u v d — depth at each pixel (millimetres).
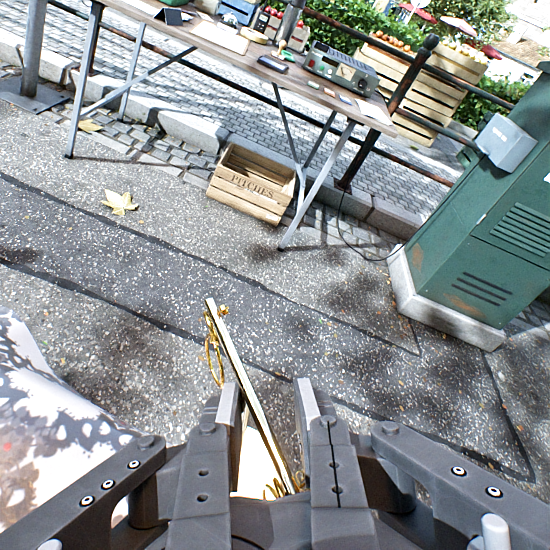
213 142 2359
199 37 1474
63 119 2074
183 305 1400
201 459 102
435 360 1675
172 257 1567
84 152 1900
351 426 1272
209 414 147
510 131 1526
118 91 1910
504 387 1705
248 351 1350
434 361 1667
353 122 1528
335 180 2457
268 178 2222
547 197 1494
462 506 92
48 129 1937
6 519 278
